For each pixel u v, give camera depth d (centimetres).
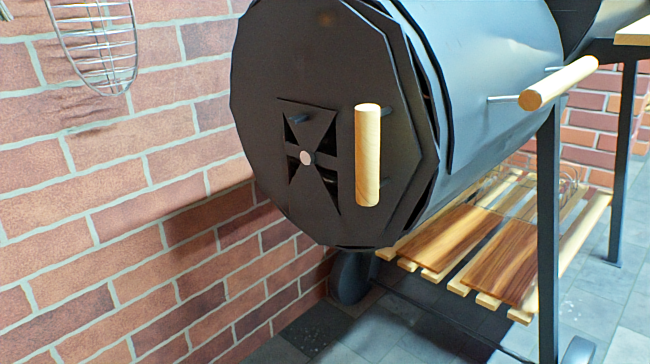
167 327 97.5
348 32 46.0
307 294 134.9
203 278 101.5
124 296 87.3
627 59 71.5
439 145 44.1
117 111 76.3
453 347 120.7
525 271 108.5
